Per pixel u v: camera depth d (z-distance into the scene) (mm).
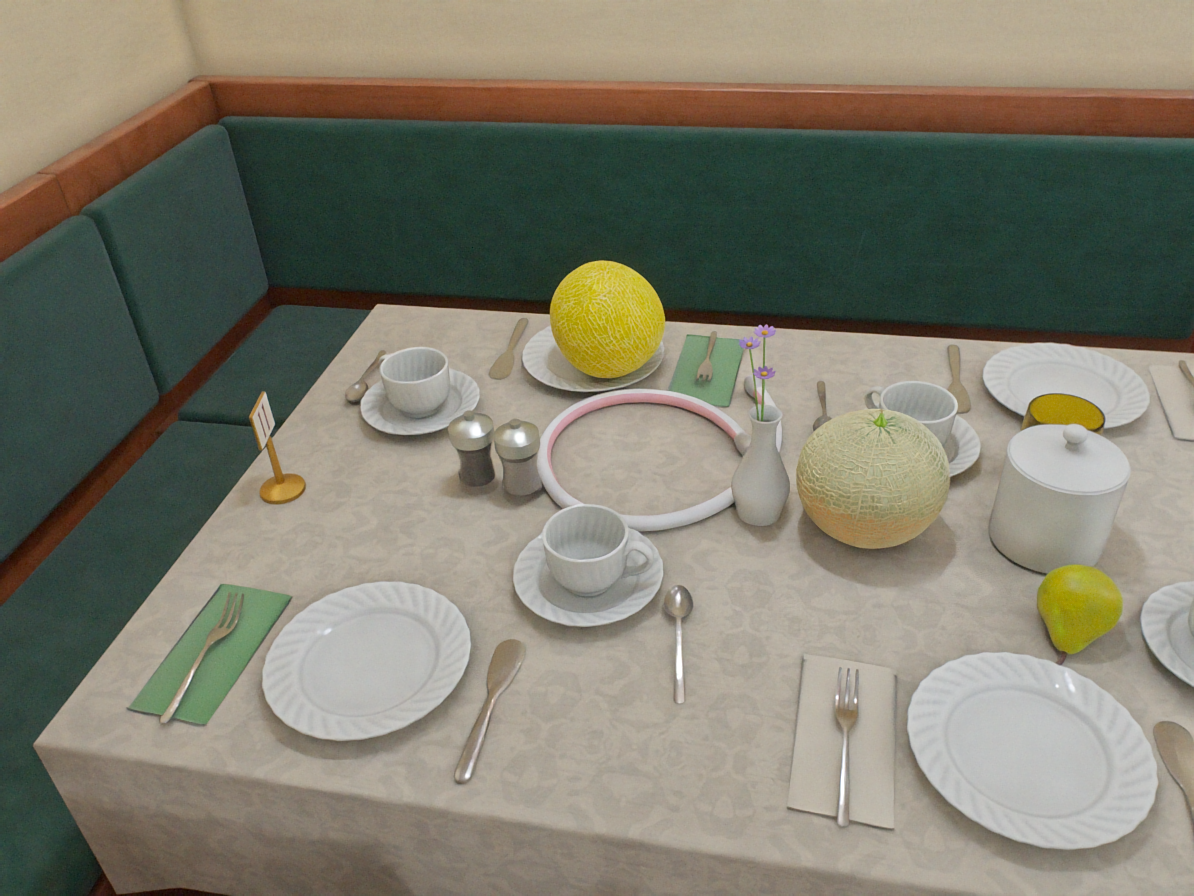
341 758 846
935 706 841
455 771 826
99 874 1108
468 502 1113
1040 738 821
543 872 825
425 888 887
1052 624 893
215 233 1879
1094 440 963
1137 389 1198
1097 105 1614
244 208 1968
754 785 806
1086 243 1700
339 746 856
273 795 844
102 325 1596
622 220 1849
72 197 1576
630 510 1089
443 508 1107
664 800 799
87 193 1608
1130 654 896
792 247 1813
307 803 840
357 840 859
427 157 1853
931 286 1803
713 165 1752
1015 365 1261
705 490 1111
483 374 1328
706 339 1369
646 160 1771
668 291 1917
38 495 1490
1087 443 956
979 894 728
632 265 1900
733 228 1814
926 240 1754
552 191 1843
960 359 1303
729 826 778
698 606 969
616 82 1776
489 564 1031
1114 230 1678
